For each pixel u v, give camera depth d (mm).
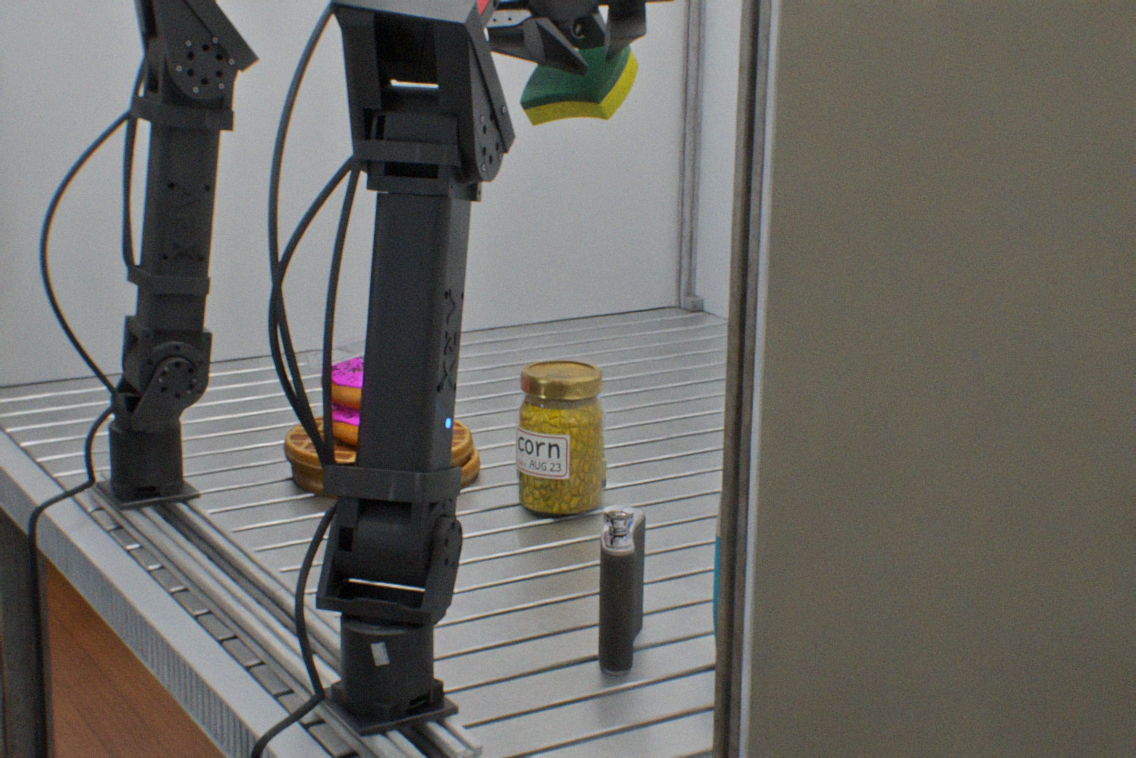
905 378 800
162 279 1587
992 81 784
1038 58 793
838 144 752
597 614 1457
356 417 1723
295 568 1548
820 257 761
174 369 1599
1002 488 845
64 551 1641
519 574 1535
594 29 1631
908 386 802
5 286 2025
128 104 2044
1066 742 907
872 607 823
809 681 815
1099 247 838
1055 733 901
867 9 743
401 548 1205
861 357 785
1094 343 851
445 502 1230
